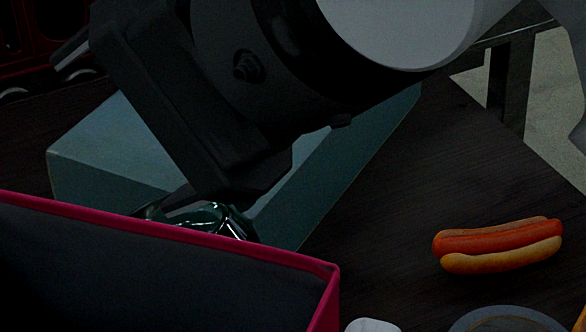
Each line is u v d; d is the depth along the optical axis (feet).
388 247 3.356
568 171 7.046
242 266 2.048
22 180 3.724
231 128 1.521
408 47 1.082
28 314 2.371
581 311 3.093
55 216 2.161
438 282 3.218
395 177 3.644
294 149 3.240
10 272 2.306
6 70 4.207
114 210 3.287
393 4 1.066
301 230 3.317
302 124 1.411
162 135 1.612
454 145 3.778
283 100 1.351
